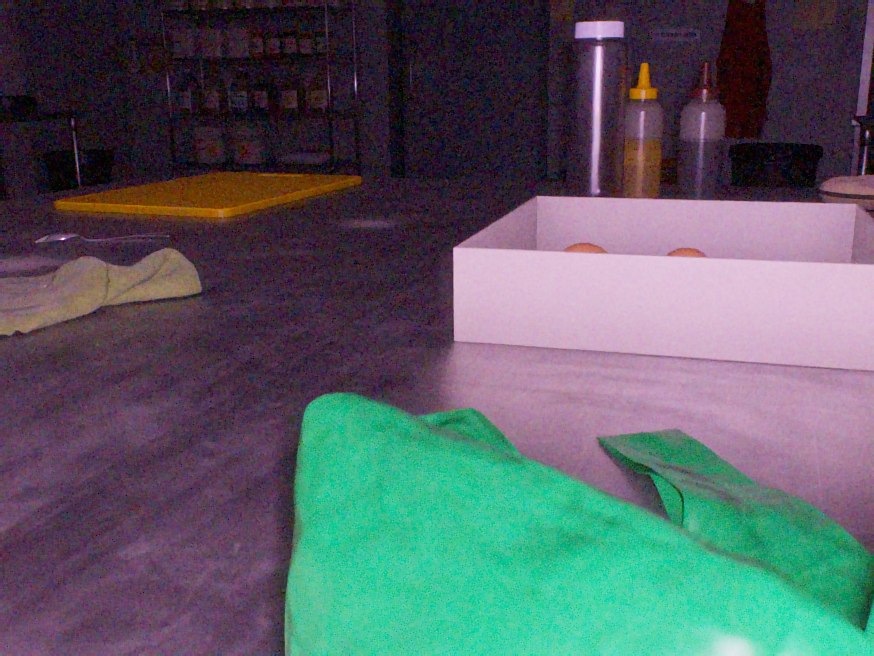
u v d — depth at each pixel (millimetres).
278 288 881
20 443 517
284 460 489
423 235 1157
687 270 639
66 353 683
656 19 5853
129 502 444
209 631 341
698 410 553
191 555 394
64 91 6595
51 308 750
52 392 600
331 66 6608
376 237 1147
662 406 561
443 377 618
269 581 373
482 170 6555
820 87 5653
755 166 5388
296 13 6596
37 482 468
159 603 359
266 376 625
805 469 471
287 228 1221
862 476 463
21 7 6174
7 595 367
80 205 1388
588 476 465
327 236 1158
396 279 913
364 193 1566
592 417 544
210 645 333
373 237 1147
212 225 1252
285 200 1452
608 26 1127
